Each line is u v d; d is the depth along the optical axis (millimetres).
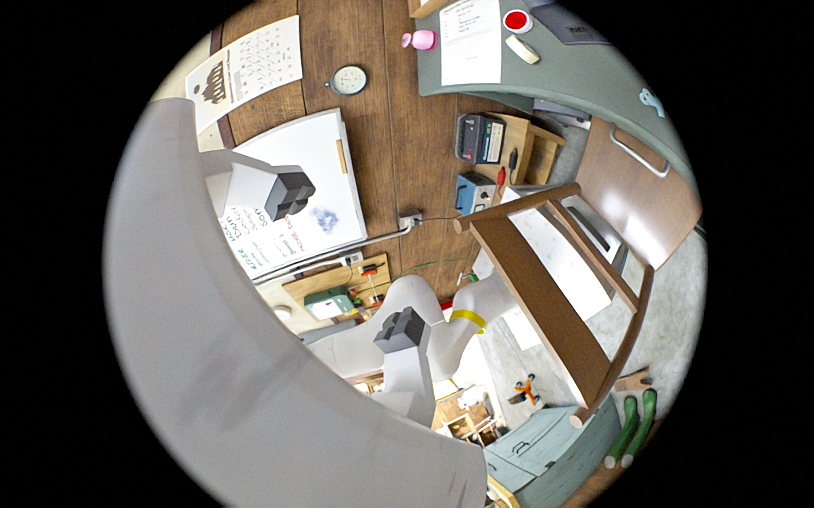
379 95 403
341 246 799
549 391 885
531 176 714
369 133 501
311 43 164
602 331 492
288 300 932
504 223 257
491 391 1919
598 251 203
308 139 425
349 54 249
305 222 642
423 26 167
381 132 512
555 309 173
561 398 736
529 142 452
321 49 199
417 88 412
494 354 1735
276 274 767
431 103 469
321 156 488
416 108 474
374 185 663
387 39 230
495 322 1618
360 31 180
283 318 967
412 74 363
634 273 298
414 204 801
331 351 314
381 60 297
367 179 633
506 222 258
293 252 714
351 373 313
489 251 229
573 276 268
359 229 776
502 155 561
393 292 364
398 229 895
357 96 384
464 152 582
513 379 1407
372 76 340
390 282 1140
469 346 2376
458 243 1139
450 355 301
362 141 515
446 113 513
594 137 171
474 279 1195
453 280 1487
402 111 471
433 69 283
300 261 780
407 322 64
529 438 563
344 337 335
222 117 199
